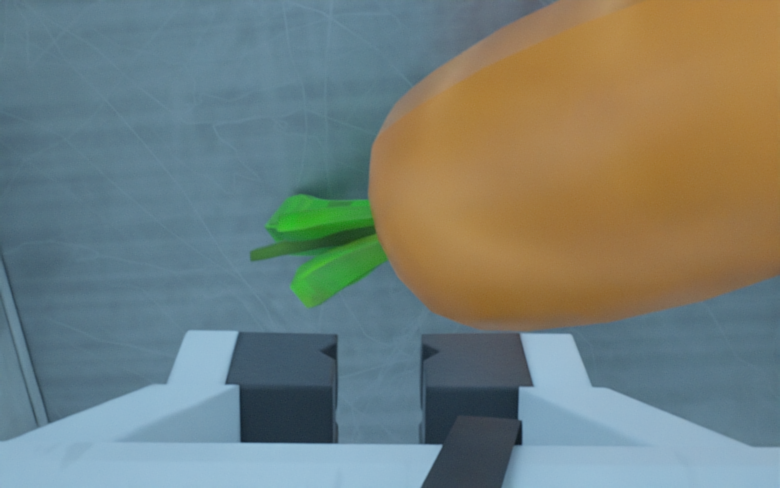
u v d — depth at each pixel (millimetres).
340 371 245
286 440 130
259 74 227
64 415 258
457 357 136
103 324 250
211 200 237
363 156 229
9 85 235
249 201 236
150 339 249
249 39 225
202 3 224
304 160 231
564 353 136
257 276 241
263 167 233
